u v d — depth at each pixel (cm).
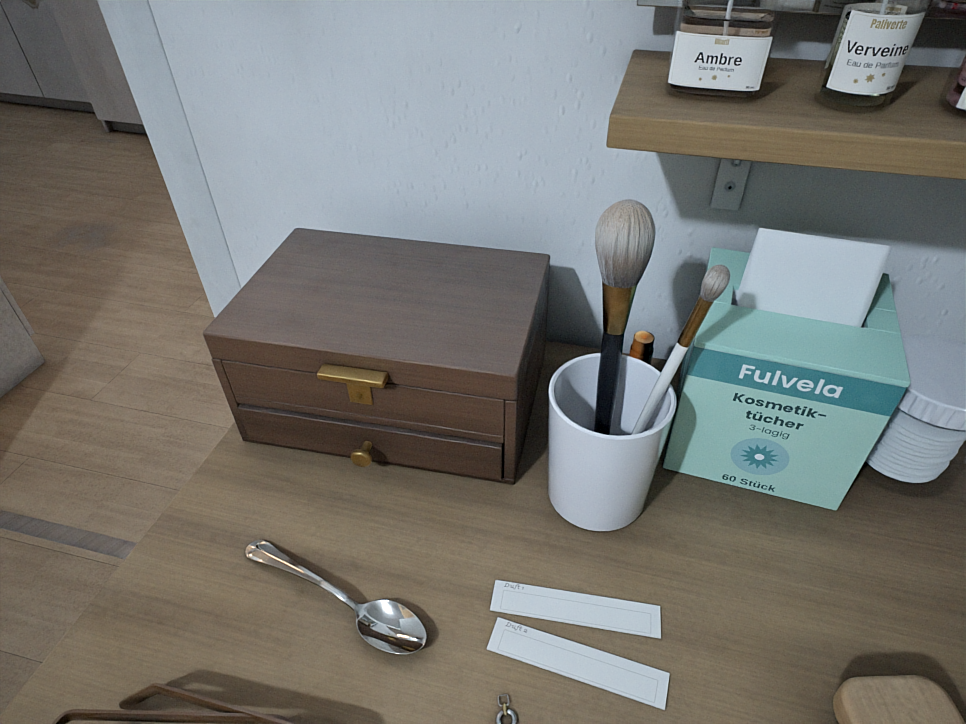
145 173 261.5
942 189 42.9
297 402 44.7
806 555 41.4
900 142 31.0
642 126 33.5
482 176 50.8
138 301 194.8
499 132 48.2
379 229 56.6
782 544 42.0
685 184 47.1
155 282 202.5
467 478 46.2
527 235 53.2
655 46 41.8
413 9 44.2
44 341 180.7
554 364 55.5
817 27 39.0
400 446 45.0
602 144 46.7
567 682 35.5
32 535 133.1
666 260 51.4
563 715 34.3
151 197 245.7
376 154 52.0
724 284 33.6
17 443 152.1
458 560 41.2
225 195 58.7
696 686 35.4
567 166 48.5
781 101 34.7
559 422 37.9
